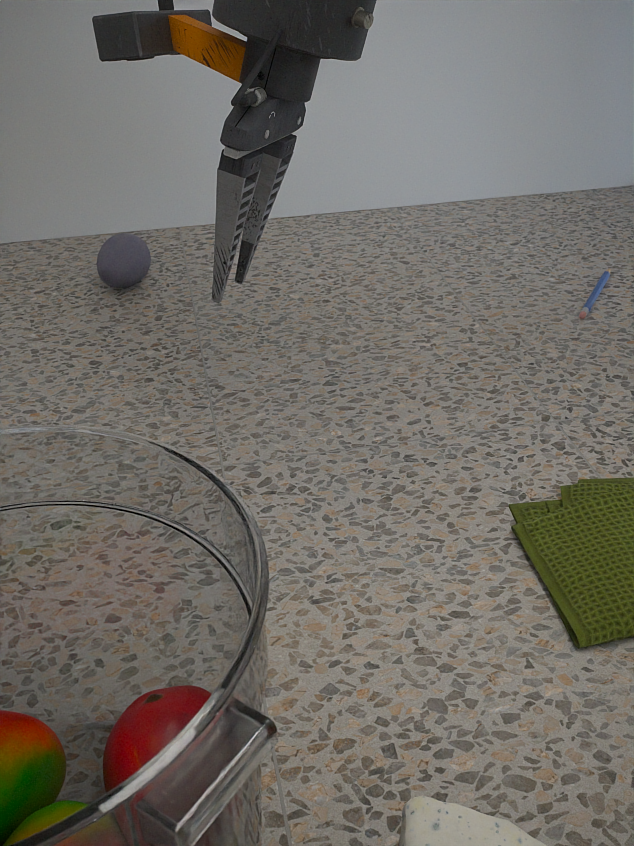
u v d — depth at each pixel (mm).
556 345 870
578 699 510
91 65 1038
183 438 747
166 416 777
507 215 1177
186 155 1118
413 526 643
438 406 780
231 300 975
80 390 818
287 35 511
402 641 550
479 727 495
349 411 777
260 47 542
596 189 1257
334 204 1194
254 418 771
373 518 652
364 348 874
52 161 1090
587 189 1363
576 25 1124
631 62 1166
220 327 920
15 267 1068
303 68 548
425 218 1175
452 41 1105
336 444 734
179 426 763
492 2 1088
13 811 398
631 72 1173
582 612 550
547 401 783
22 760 411
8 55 1015
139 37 522
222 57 562
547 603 575
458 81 1134
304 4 503
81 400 803
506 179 1224
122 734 388
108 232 1154
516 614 567
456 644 547
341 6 510
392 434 745
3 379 839
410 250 1083
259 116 535
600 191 1249
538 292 973
